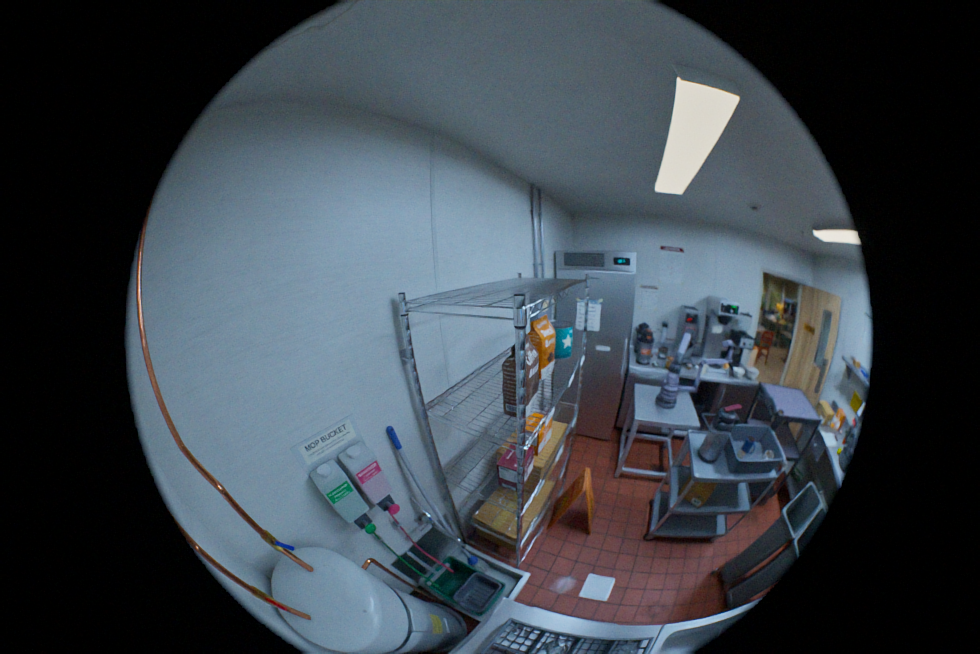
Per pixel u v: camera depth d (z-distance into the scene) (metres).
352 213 0.532
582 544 1.199
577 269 1.959
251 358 0.340
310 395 0.494
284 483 0.379
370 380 0.676
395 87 0.348
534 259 1.677
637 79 0.271
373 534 0.641
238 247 0.267
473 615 0.624
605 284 1.860
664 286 2.211
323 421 0.528
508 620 0.307
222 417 0.246
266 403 0.374
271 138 0.218
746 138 0.241
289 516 0.357
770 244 1.210
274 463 0.366
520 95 0.471
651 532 1.010
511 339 1.500
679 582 0.557
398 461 0.788
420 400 0.824
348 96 0.310
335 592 0.197
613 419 2.160
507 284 1.042
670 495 1.018
